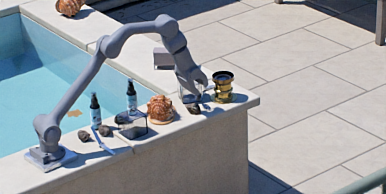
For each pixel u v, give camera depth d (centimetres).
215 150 371.5
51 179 324.5
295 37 548.3
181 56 343.0
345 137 445.4
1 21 465.2
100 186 342.2
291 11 582.5
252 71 511.5
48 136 325.5
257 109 473.4
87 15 451.8
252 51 533.9
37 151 332.3
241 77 505.3
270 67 514.9
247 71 511.9
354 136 445.9
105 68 414.8
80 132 345.5
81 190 337.5
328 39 544.2
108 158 336.1
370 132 448.9
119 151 339.0
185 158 363.1
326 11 580.4
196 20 576.0
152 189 358.3
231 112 365.1
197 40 549.9
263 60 523.0
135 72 395.6
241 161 382.7
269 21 570.3
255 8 589.5
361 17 569.9
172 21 334.4
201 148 366.5
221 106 365.7
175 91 378.9
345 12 577.7
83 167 330.8
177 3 601.6
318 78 500.5
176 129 351.5
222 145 372.9
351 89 488.0
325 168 422.2
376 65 511.5
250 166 426.6
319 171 420.2
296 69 511.4
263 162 428.8
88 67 328.3
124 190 349.9
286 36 550.0
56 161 331.2
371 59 518.3
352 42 539.1
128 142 345.0
